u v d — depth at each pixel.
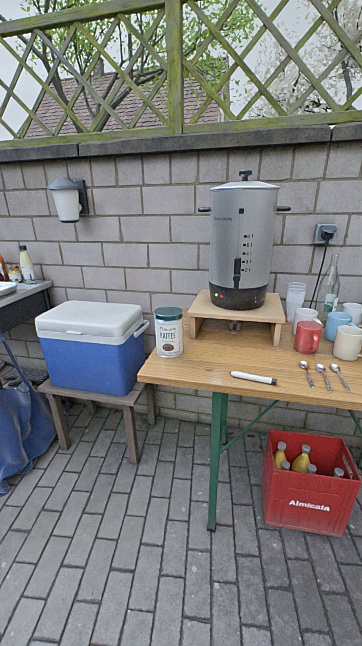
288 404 1.522
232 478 1.364
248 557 1.058
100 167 1.267
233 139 1.072
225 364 0.886
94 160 1.261
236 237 0.905
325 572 1.010
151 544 1.107
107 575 1.014
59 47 9.135
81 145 1.213
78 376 1.303
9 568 1.038
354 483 0.989
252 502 1.254
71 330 1.201
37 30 1.210
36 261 1.543
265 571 1.016
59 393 1.341
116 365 1.221
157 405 1.747
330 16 0.985
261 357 0.922
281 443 1.173
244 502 1.253
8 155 1.304
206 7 7.109
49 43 1.218
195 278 1.366
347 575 1.000
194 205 1.239
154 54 1.147
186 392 1.653
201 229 1.269
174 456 1.489
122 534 1.140
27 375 1.708
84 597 0.957
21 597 0.962
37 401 1.437
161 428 1.676
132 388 1.347
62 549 1.092
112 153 1.194
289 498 1.077
